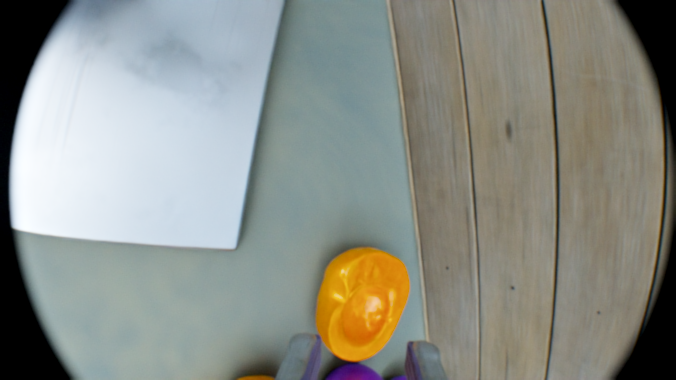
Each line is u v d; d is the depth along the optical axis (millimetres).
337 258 154
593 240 317
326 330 143
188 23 106
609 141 283
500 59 362
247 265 143
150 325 118
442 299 545
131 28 95
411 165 536
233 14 116
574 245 337
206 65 112
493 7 350
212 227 117
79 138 88
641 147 257
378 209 192
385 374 207
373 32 181
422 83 472
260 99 125
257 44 123
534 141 353
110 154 95
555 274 368
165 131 105
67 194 87
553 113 329
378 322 167
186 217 111
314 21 156
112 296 109
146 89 100
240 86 120
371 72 182
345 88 171
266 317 150
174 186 108
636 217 274
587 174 310
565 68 302
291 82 151
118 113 95
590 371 336
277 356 155
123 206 98
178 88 106
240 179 123
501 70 365
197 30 108
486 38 369
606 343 316
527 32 326
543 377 401
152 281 118
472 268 475
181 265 125
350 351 151
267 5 124
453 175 465
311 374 101
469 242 469
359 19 174
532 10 314
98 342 105
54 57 80
